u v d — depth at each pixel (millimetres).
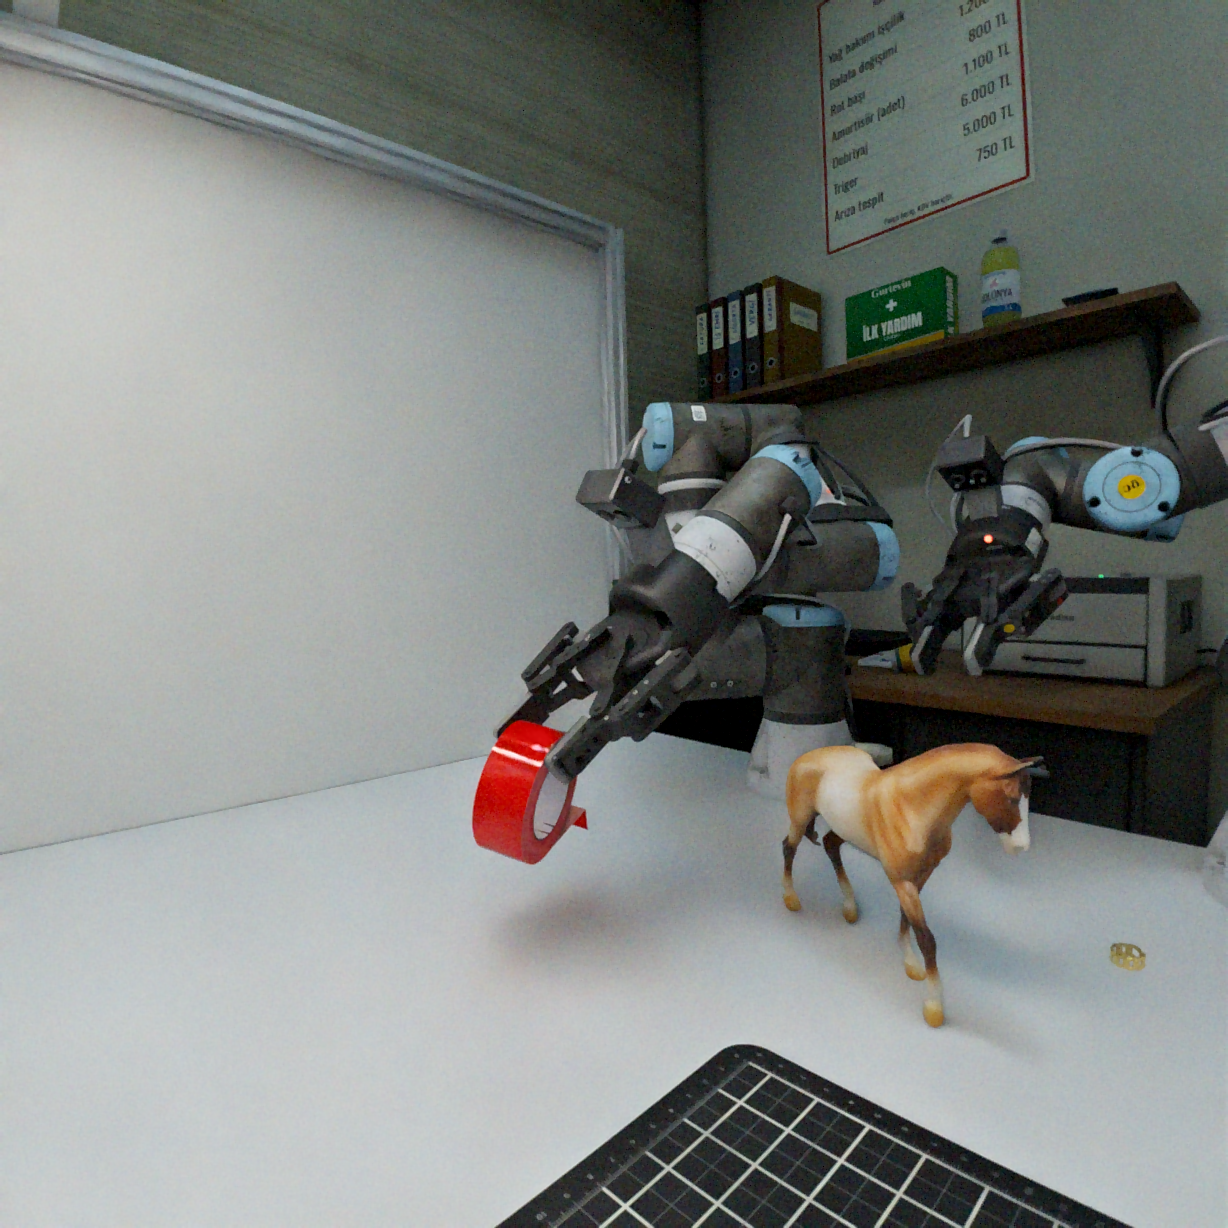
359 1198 267
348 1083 334
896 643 1737
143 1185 269
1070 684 1256
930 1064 335
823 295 2079
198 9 1387
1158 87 1405
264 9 1471
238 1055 353
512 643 996
